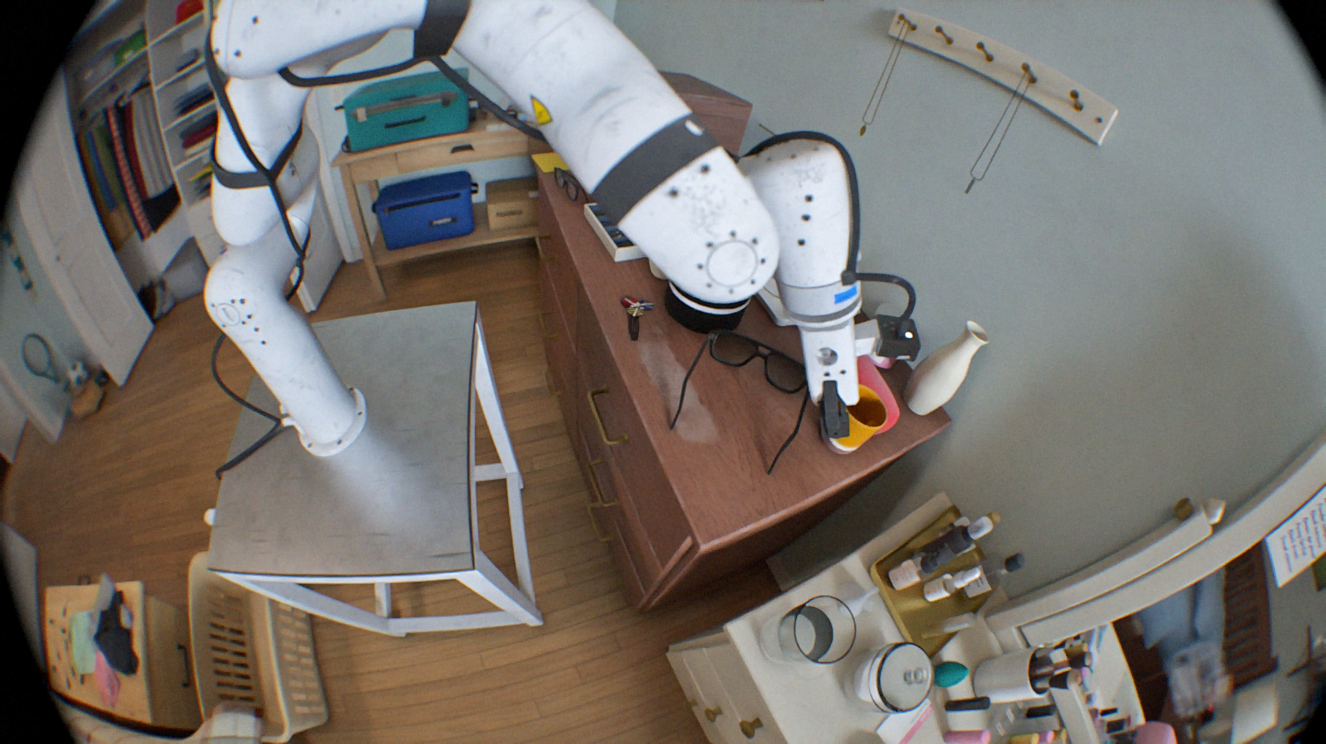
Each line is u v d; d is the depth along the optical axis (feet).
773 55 2.303
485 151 4.303
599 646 3.180
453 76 0.641
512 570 3.432
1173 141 0.520
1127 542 0.997
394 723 2.144
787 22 2.058
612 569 3.682
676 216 0.677
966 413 1.827
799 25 1.987
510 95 0.638
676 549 1.632
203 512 2.375
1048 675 1.021
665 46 3.510
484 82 4.519
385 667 2.454
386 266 5.615
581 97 0.598
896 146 1.783
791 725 1.134
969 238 1.589
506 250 6.423
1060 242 1.170
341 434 1.415
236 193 0.534
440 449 1.563
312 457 1.337
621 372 1.604
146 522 1.739
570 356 2.952
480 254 6.232
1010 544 1.625
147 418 2.425
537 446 4.332
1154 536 0.748
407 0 0.311
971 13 1.043
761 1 2.159
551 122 0.648
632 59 0.593
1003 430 1.632
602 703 2.841
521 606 2.212
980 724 1.130
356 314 4.852
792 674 1.269
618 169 0.625
